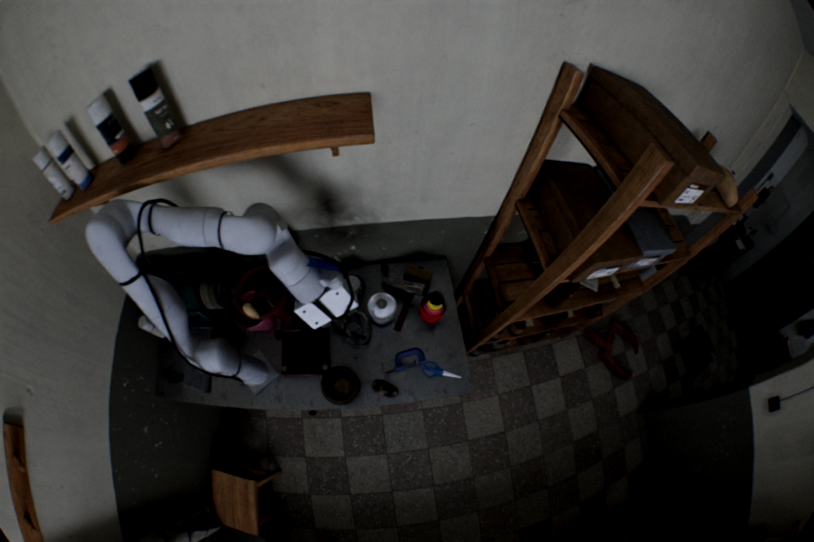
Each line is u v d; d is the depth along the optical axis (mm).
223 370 566
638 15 272
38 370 213
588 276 599
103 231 262
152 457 575
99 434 372
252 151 381
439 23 367
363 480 1259
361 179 700
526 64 440
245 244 388
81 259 462
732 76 274
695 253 683
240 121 430
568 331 1653
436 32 383
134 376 642
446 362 900
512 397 1542
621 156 411
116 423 470
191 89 374
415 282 938
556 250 672
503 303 956
